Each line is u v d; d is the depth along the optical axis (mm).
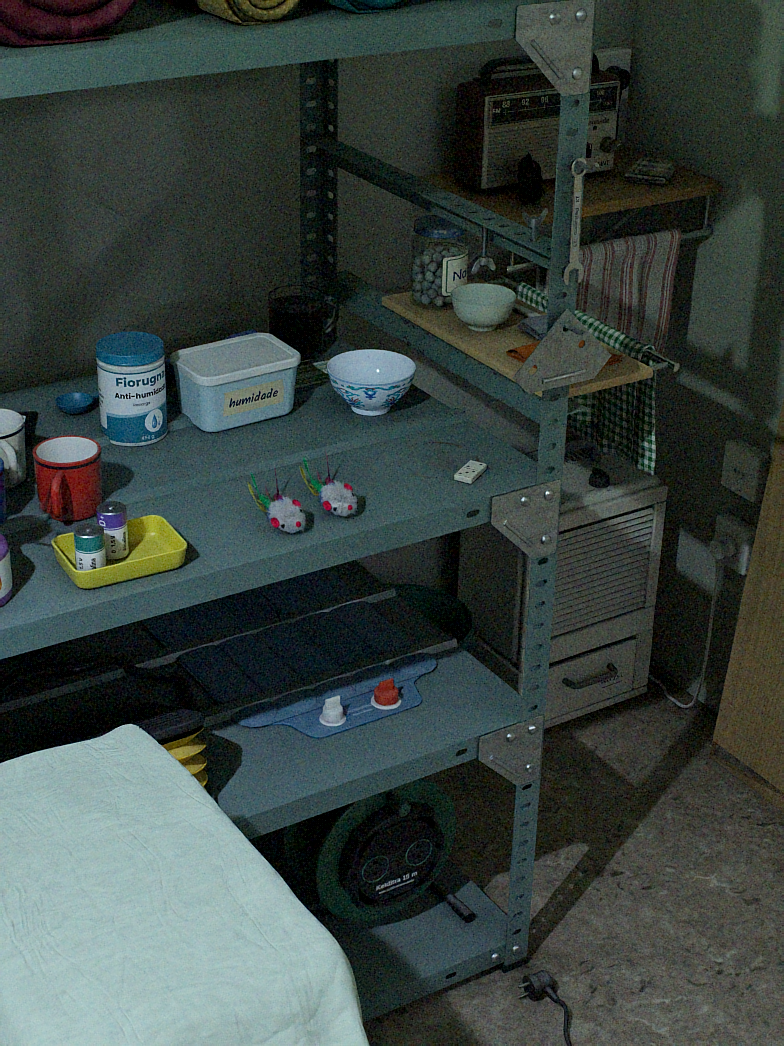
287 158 2604
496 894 2642
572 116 1911
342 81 2600
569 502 2850
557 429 2096
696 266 2865
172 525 2000
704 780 2916
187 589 1895
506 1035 2373
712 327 2866
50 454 2028
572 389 2138
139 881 1541
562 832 2783
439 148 2747
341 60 2584
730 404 2873
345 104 2619
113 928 1483
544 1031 2381
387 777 2189
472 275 2889
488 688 2350
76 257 2482
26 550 1939
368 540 2008
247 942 1470
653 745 3007
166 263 2566
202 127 2505
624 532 2926
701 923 2589
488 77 2601
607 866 2707
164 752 1728
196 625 2476
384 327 2428
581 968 2497
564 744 3005
